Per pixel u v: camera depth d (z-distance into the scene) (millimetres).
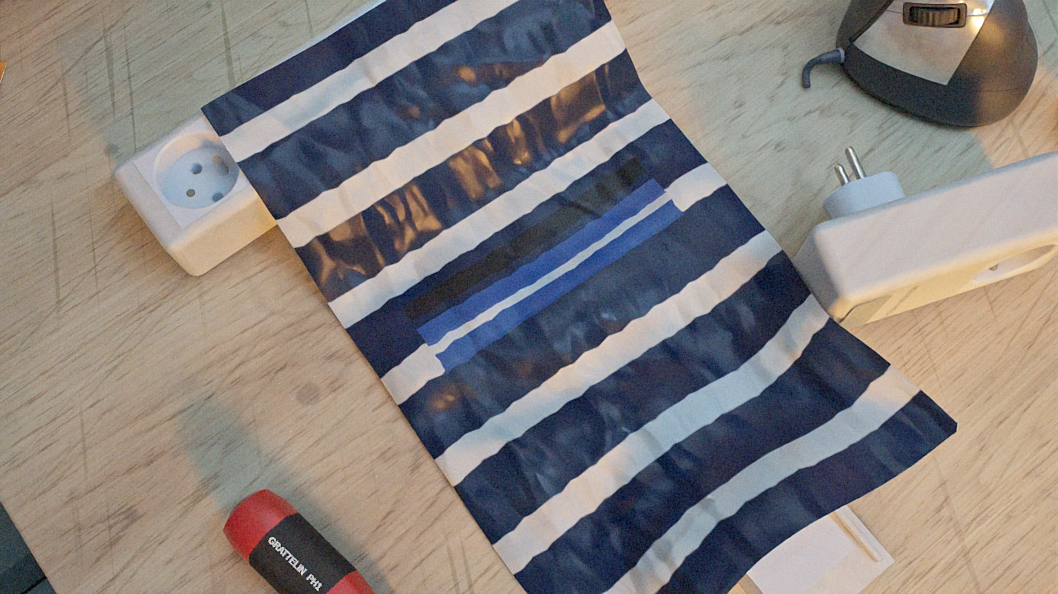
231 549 490
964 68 518
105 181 549
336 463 502
